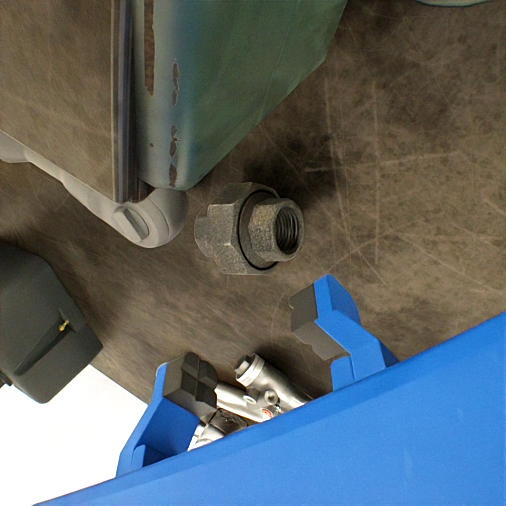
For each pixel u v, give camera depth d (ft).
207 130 0.249
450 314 0.665
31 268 1.359
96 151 0.248
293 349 0.978
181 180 0.273
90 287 1.345
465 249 0.570
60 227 1.159
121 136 0.231
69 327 1.545
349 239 0.667
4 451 1.896
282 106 0.564
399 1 0.405
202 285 0.984
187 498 0.327
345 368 0.342
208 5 0.175
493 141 0.454
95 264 1.205
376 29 0.437
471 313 0.641
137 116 0.229
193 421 0.510
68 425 2.038
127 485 0.383
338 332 0.374
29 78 0.232
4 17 0.207
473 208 0.523
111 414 2.118
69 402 2.099
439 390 0.252
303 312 0.424
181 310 1.125
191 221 0.838
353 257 0.689
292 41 0.291
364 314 0.771
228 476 0.316
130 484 0.382
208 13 0.178
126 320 1.379
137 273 1.108
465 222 0.543
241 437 0.335
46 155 0.279
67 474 1.916
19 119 0.266
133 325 1.377
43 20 0.195
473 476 0.209
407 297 0.689
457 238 0.566
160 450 0.476
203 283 0.975
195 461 0.349
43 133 0.263
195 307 1.074
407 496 0.225
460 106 0.448
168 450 0.483
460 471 0.215
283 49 0.284
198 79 0.209
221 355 1.194
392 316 0.737
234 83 0.244
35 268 1.364
